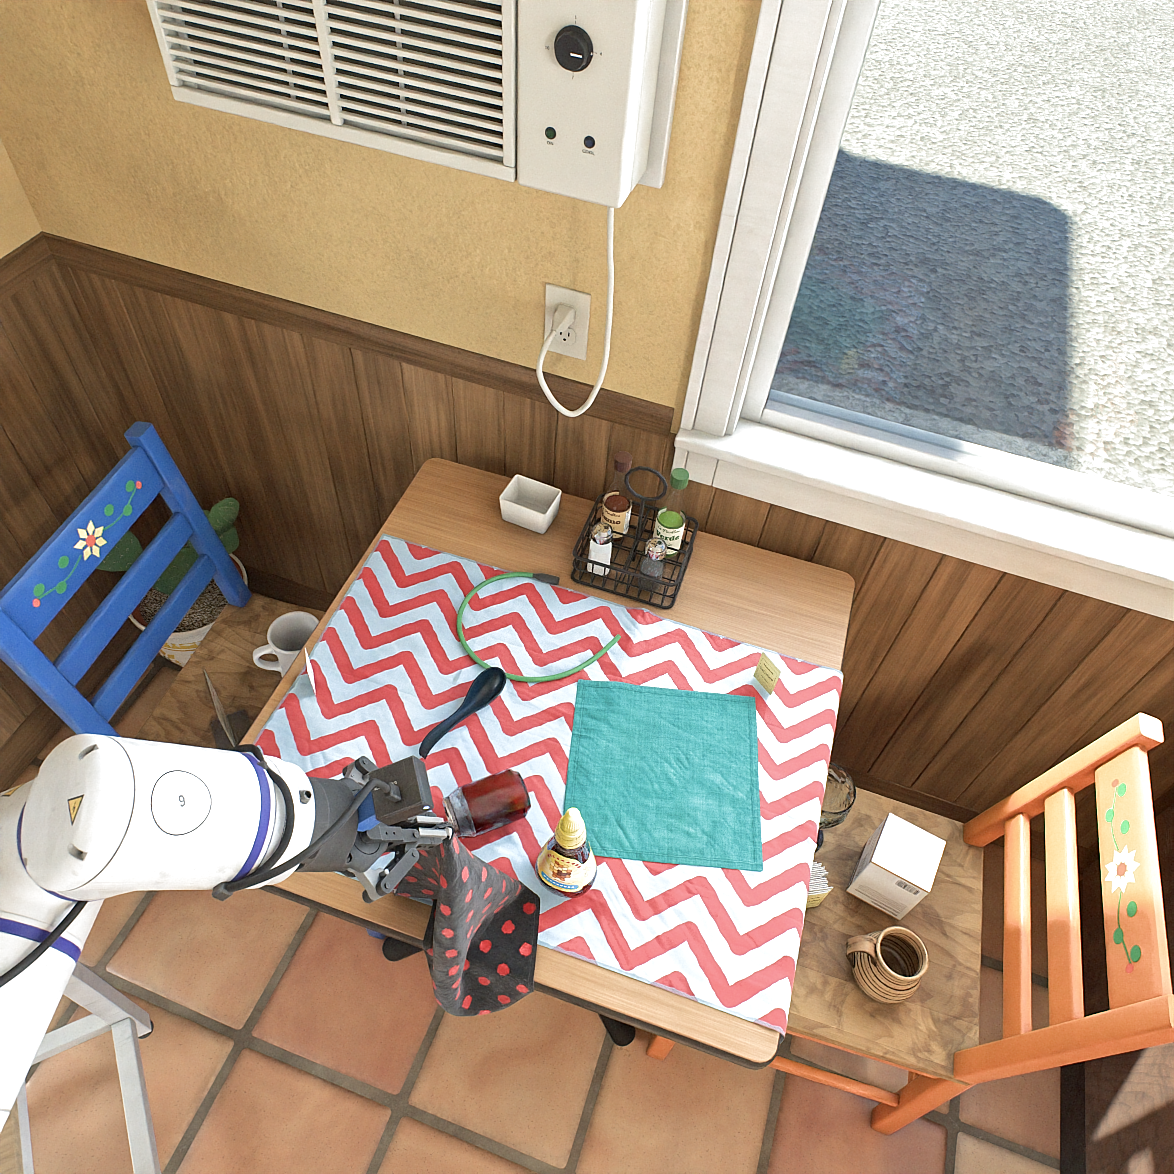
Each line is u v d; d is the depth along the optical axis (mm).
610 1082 1609
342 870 722
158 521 2086
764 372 1317
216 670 1571
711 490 1462
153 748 595
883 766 1881
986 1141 1595
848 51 976
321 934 1736
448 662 1264
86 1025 1489
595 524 1321
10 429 1609
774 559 1433
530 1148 1537
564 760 1179
